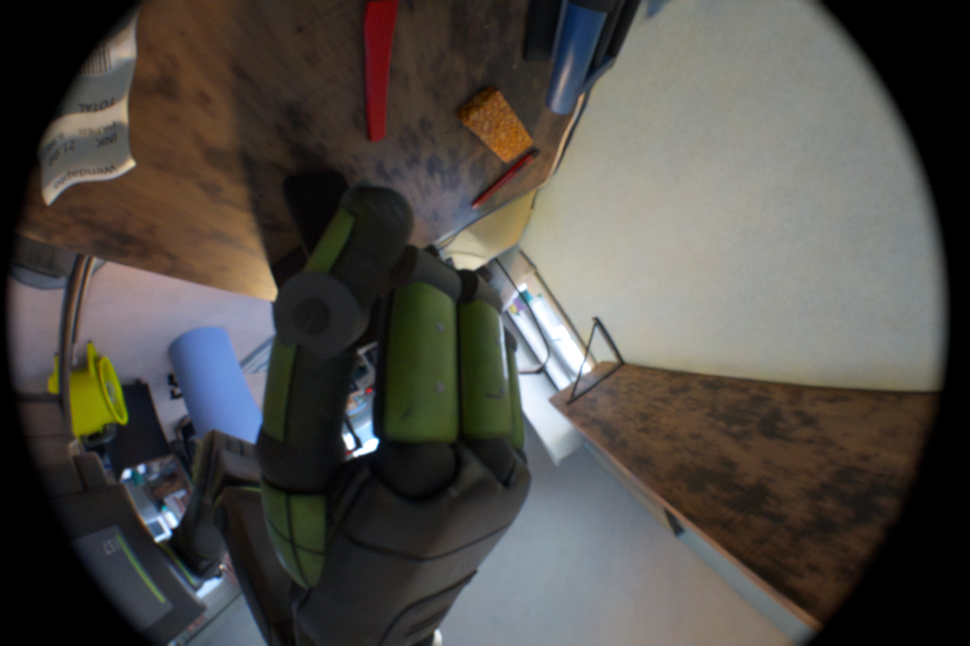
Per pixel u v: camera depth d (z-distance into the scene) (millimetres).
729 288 241
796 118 69
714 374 332
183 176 91
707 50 96
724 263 232
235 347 1569
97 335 427
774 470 126
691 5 69
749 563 74
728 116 128
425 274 62
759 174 135
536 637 706
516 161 335
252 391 2595
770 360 211
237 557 88
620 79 198
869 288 62
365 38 91
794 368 174
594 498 1656
